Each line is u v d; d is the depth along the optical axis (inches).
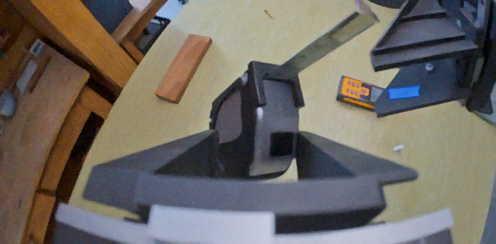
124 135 19.45
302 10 22.09
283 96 5.04
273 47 20.69
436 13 4.18
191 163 3.32
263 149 4.69
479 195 12.56
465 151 14.39
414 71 5.57
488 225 32.35
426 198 13.86
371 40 19.74
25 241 17.69
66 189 43.50
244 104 4.90
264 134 4.67
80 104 26.00
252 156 4.68
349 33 3.50
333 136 16.96
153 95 20.58
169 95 19.39
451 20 3.98
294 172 16.39
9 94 23.86
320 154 3.28
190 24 23.42
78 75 23.93
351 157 2.67
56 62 26.47
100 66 23.98
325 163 3.00
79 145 42.31
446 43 3.75
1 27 21.67
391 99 5.48
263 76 4.70
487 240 30.73
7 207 18.22
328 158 2.88
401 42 4.37
